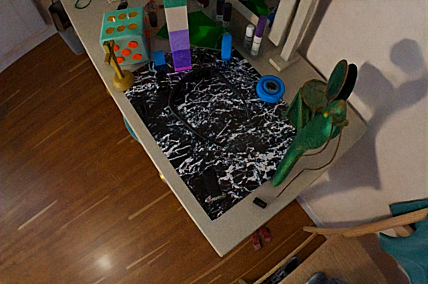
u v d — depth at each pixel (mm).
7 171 1205
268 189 503
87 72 1462
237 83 587
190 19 646
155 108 555
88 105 1379
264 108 566
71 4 683
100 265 1076
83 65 1481
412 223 527
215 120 551
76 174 1232
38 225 1116
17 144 1269
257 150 530
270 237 1159
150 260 1104
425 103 396
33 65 1478
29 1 1181
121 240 1129
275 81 567
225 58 578
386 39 401
